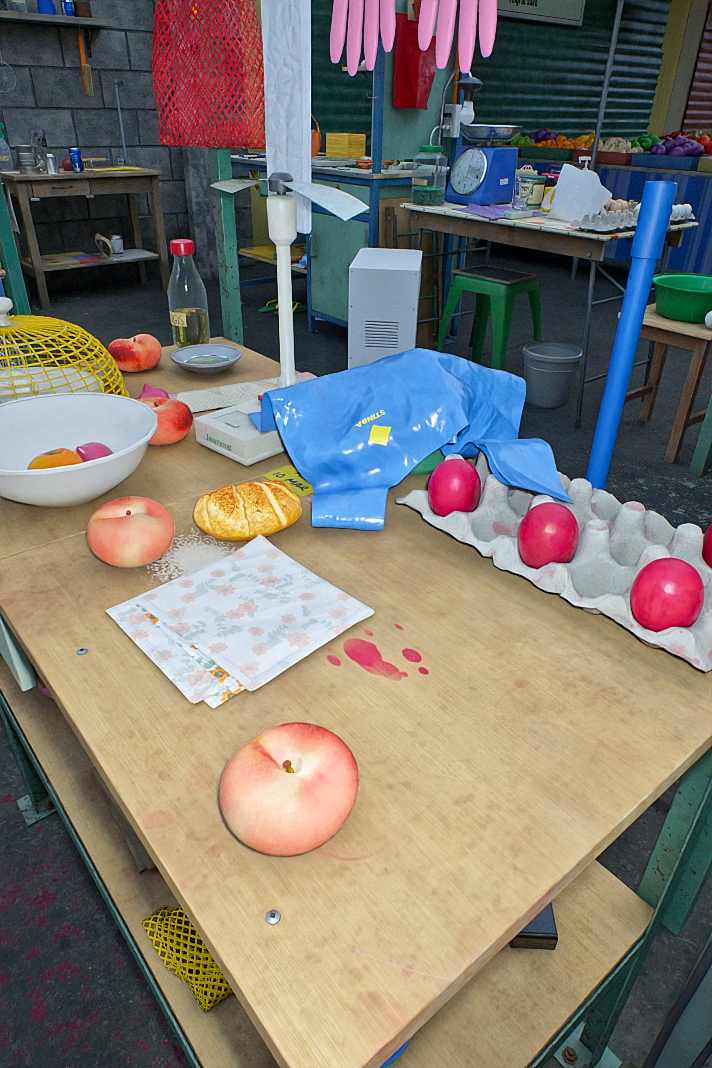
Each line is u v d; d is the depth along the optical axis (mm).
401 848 347
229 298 1049
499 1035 633
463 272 2958
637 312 765
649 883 732
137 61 4249
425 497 594
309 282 3628
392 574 550
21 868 1125
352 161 3385
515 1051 623
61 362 3283
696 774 639
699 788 642
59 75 4028
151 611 496
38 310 4077
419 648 476
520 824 360
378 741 405
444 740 407
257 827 320
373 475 648
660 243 727
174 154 4610
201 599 509
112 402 696
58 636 479
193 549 574
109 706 425
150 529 531
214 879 331
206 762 390
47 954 1013
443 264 3473
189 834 352
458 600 523
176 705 426
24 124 4021
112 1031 931
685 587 440
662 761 397
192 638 472
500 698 437
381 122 2940
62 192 3884
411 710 427
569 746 405
